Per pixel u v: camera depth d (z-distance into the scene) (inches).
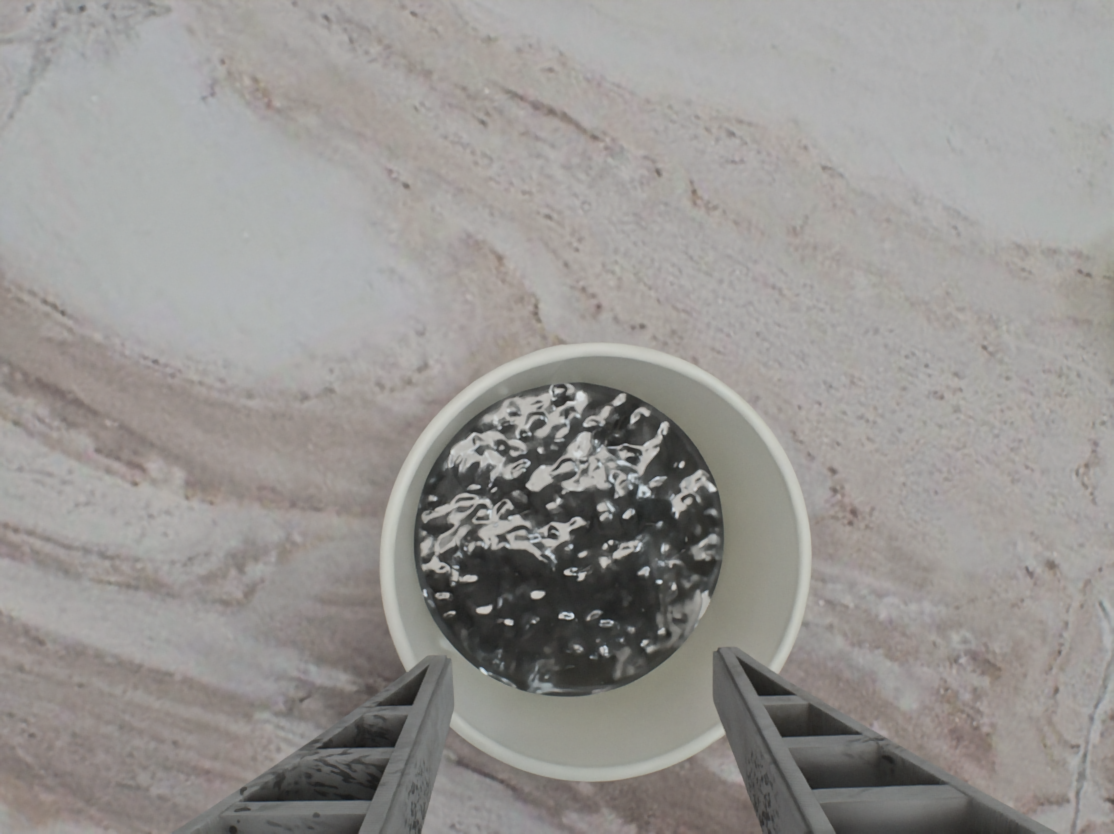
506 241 12.02
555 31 12.16
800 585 8.78
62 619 10.93
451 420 8.14
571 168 12.20
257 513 11.39
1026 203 13.61
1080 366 13.80
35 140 10.87
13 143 10.82
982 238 13.46
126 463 11.08
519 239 12.06
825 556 12.94
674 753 8.52
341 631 11.60
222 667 11.30
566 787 12.18
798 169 12.86
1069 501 13.76
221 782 11.30
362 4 11.65
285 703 11.46
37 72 10.87
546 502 10.18
